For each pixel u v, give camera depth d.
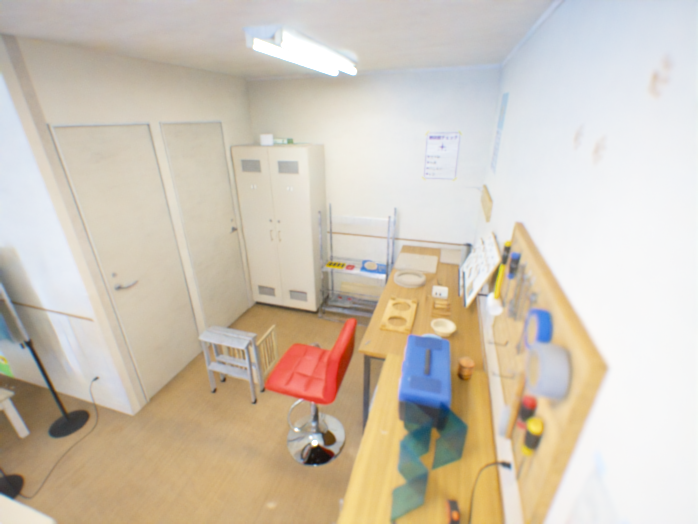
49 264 2.027
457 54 2.198
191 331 2.963
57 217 1.830
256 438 2.277
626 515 0.466
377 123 3.080
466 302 1.758
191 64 2.465
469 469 1.204
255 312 3.754
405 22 1.432
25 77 1.625
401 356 1.774
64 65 1.777
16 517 1.120
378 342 1.965
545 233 0.994
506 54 2.221
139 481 2.016
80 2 1.139
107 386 2.414
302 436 2.250
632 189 0.552
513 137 1.740
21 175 1.778
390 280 2.706
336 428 2.324
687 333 0.396
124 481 2.017
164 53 2.040
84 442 2.265
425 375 1.395
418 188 3.203
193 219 2.826
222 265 3.276
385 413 1.435
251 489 1.965
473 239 3.238
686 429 0.380
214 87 2.877
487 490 1.136
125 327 2.321
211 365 2.553
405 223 3.385
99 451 2.202
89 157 1.958
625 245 0.553
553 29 1.191
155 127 2.359
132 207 2.264
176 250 2.685
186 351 2.932
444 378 1.378
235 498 1.920
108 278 2.159
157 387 2.662
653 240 0.481
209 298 3.146
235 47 1.894
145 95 2.255
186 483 2.002
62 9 1.208
